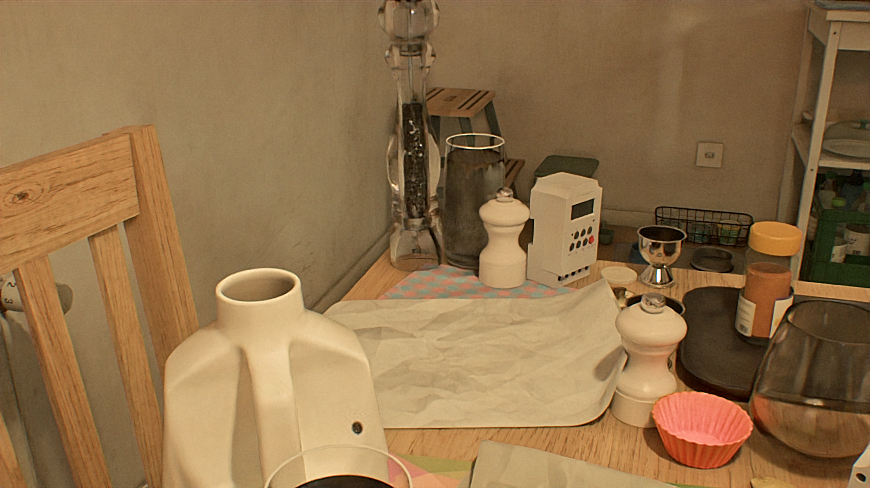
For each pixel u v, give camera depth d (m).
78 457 0.720
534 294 0.854
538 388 0.681
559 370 0.708
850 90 2.813
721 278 0.894
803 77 2.766
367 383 0.460
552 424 0.634
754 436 0.621
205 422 0.439
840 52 2.781
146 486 1.642
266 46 1.964
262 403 0.407
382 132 2.821
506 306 0.824
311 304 2.383
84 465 0.726
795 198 2.989
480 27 3.085
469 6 3.069
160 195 0.788
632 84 3.007
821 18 2.453
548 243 0.855
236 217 1.910
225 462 0.443
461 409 0.654
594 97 3.061
